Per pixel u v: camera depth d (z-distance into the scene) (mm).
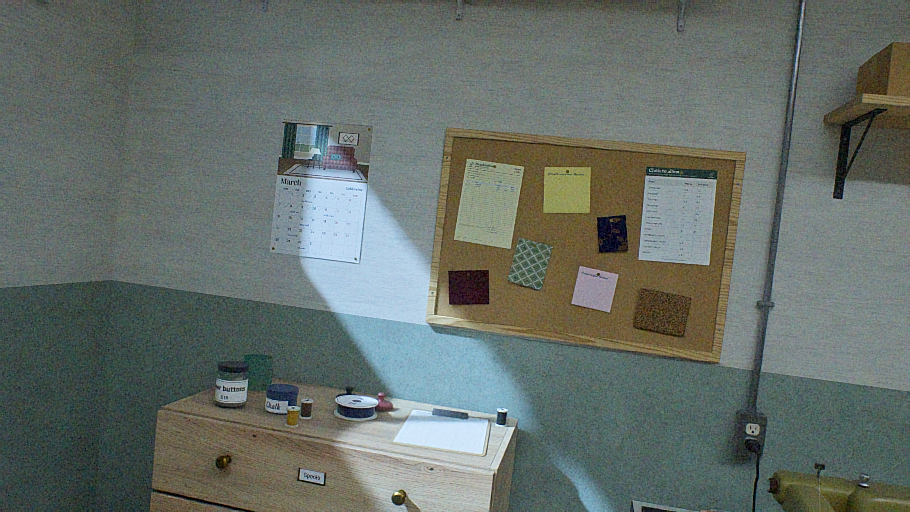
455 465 1465
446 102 1931
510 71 1891
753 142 1764
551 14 1864
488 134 1890
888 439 1711
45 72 1806
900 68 1472
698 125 1792
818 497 1401
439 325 1949
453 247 1924
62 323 1978
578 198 1847
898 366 1703
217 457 1542
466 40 1915
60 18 1832
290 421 1582
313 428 1595
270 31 2037
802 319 1749
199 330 2109
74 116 1930
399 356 1976
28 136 1778
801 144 1740
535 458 1901
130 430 2169
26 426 1883
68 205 1949
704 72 1785
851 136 1714
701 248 1783
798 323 1751
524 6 1879
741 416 1738
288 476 1536
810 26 1728
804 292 1746
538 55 1874
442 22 1928
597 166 1837
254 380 1858
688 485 1817
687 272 1794
